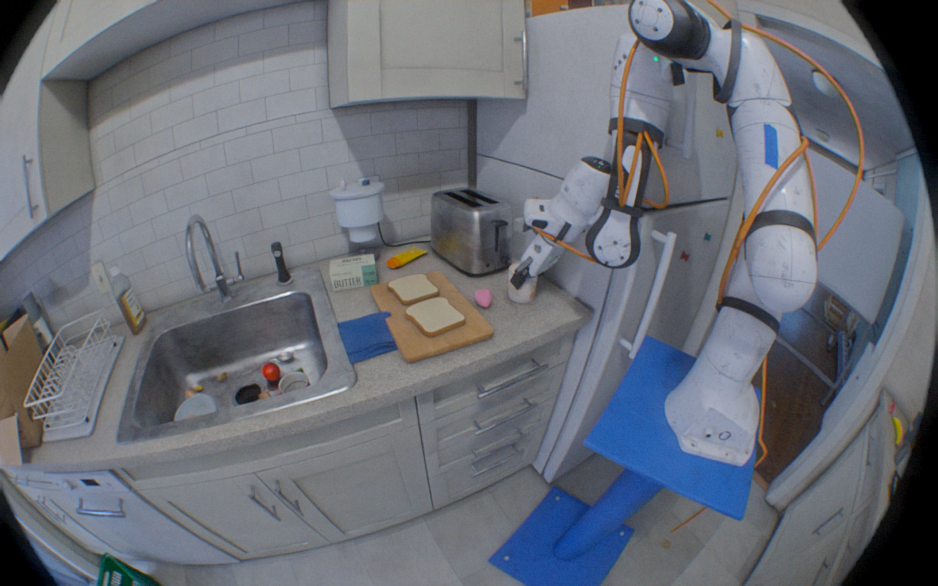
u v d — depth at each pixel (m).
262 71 0.662
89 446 0.318
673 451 0.396
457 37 0.604
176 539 0.538
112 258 0.635
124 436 0.385
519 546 0.984
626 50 0.339
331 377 0.607
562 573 0.851
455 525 1.094
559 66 0.634
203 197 0.754
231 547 0.685
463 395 0.765
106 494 0.350
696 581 0.622
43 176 0.223
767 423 1.196
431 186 1.104
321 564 0.892
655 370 0.555
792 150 0.182
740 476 0.313
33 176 0.188
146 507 0.439
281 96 0.732
